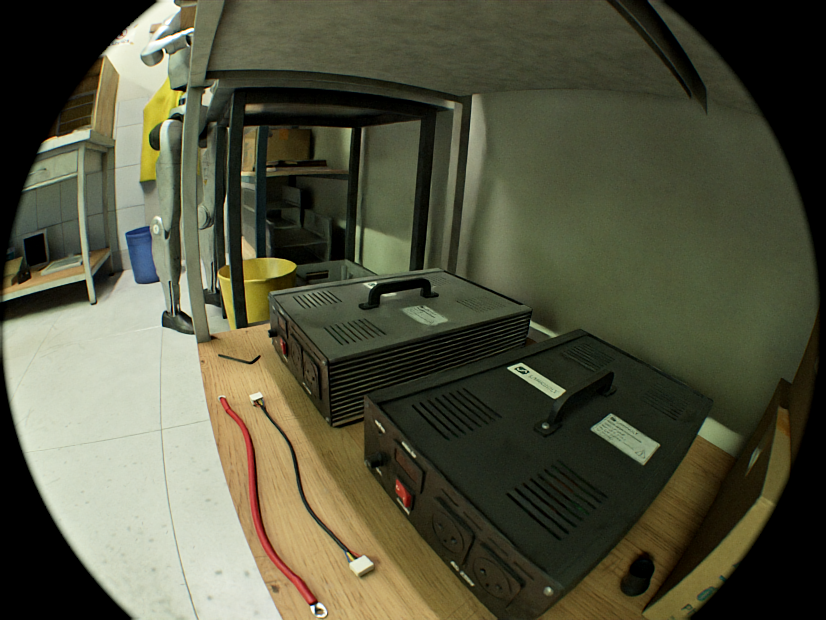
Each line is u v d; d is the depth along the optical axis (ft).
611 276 2.006
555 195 2.232
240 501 1.060
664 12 0.484
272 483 1.168
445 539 0.873
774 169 0.947
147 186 5.180
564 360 1.482
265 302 2.926
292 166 4.252
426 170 2.993
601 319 2.118
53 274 3.484
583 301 2.216
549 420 1.058
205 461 1.948
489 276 2.913
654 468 0.844
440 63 1.526
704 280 1.481
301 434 1.439
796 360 1.006
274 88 1.976
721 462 1.232
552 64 1.248
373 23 1.020
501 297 2.167
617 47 0.847
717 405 1.463
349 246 4.463
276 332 1.922
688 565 0.626
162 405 2.352
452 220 2.798
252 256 5.229
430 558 0.949
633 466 0.880
